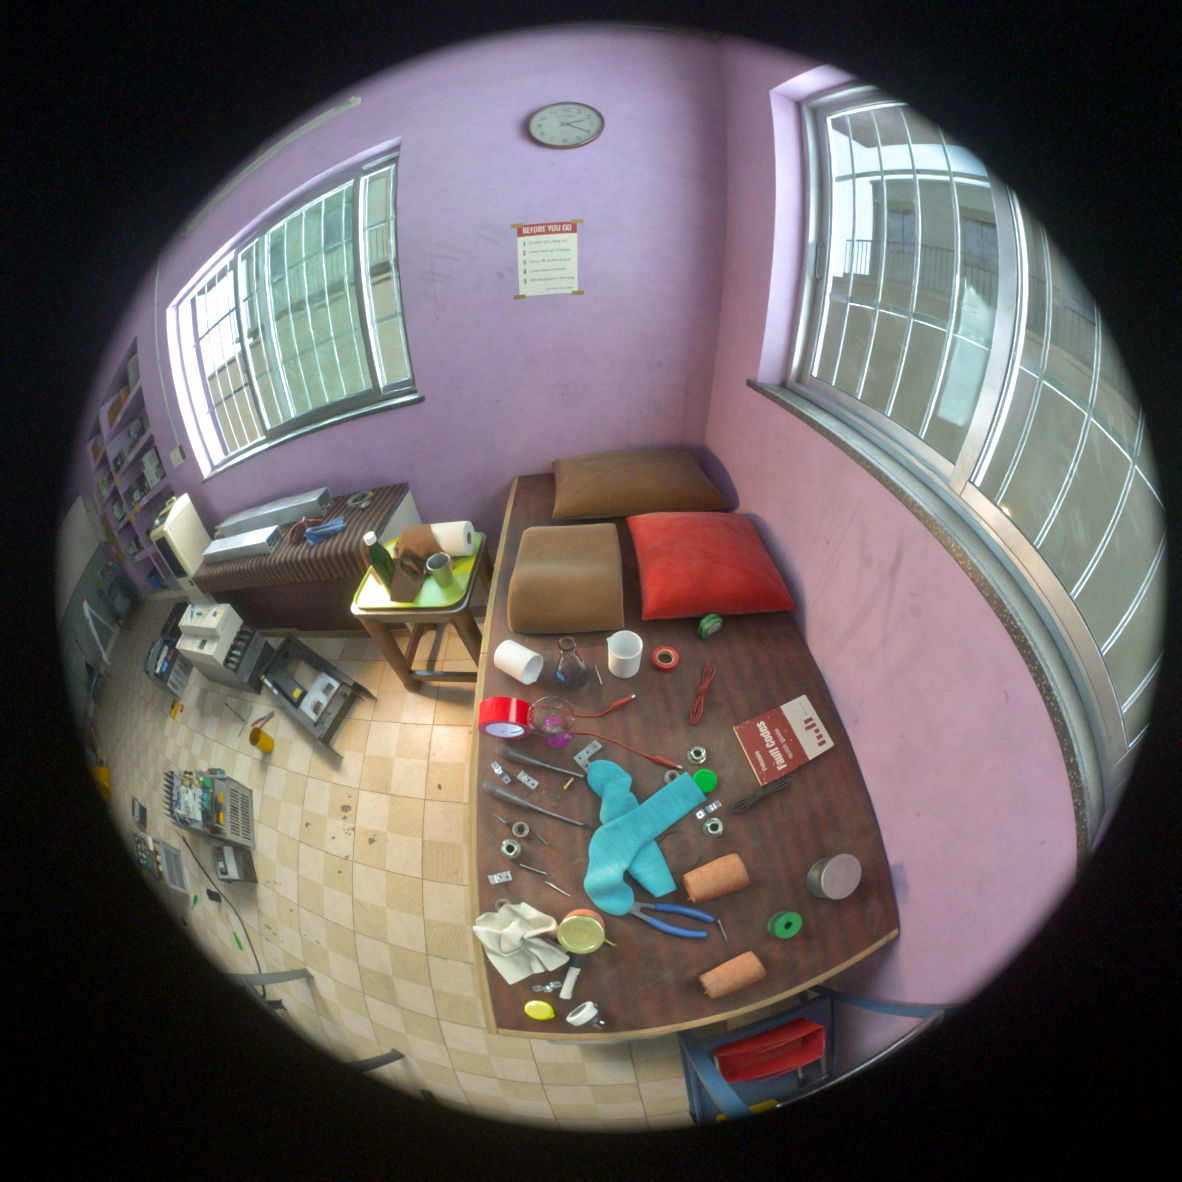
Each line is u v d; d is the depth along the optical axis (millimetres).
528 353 1106
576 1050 271
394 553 991
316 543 1059
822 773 577
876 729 543
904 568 489
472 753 625
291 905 432
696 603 822
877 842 431
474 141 404
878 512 546
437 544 983
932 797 345
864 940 263
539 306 981
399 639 1430
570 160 550
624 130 447
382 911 583
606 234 801
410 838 819
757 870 448
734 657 808
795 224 530
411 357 1018
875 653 571
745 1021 324
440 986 412
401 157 359
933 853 284
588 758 634
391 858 746
